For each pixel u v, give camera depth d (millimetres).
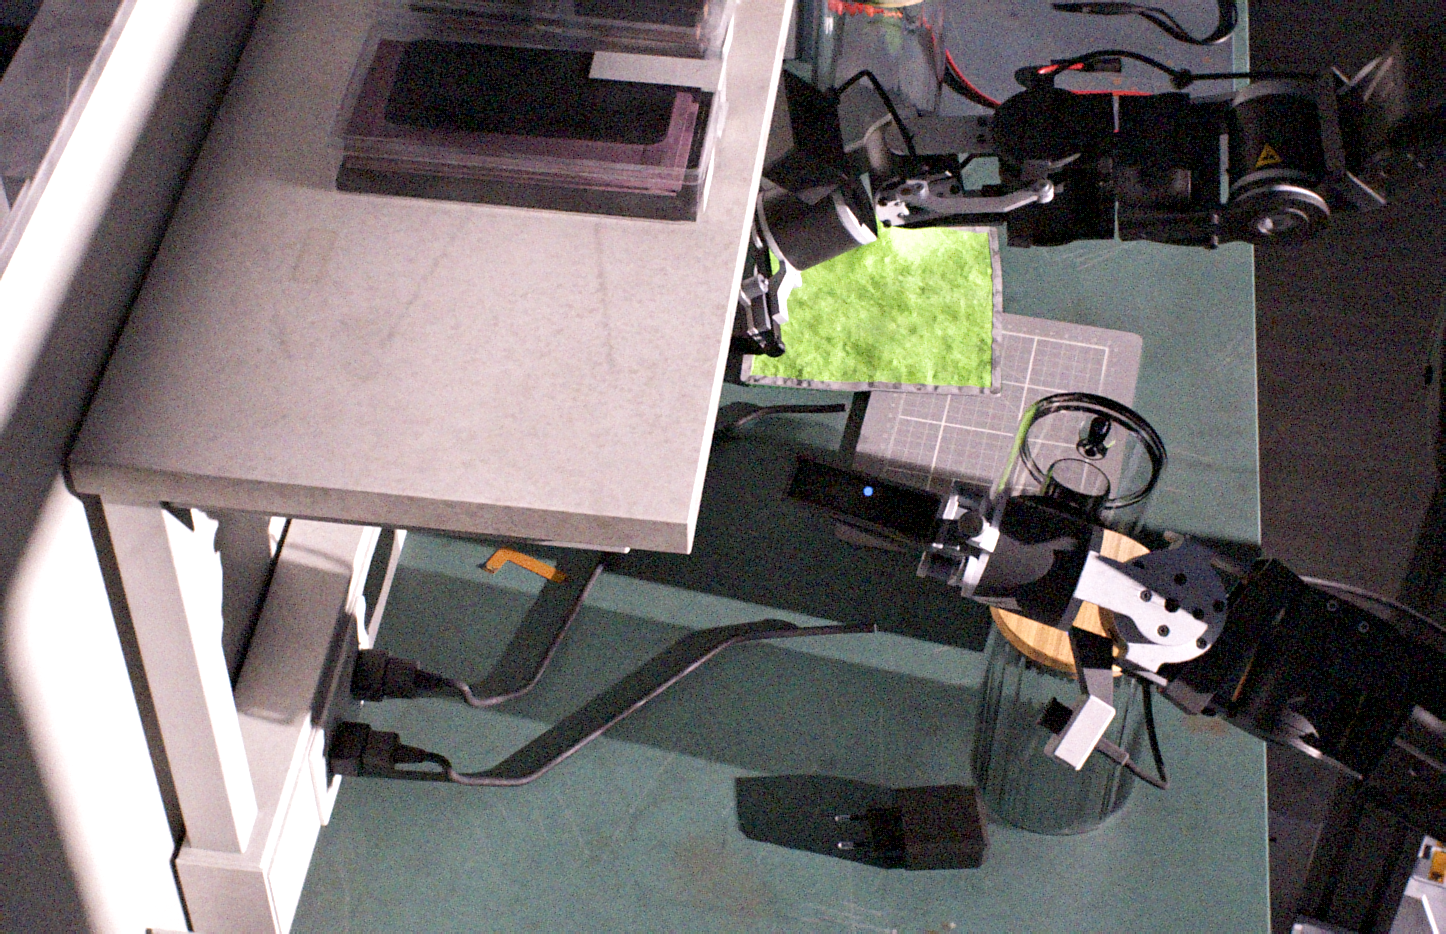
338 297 1187
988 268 1808
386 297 1188
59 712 1150
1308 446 2748
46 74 1095
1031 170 1466
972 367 1732
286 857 1384
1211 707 1230
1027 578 1225
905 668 1557
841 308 1777
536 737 1519
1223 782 1498
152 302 1184
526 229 1222
